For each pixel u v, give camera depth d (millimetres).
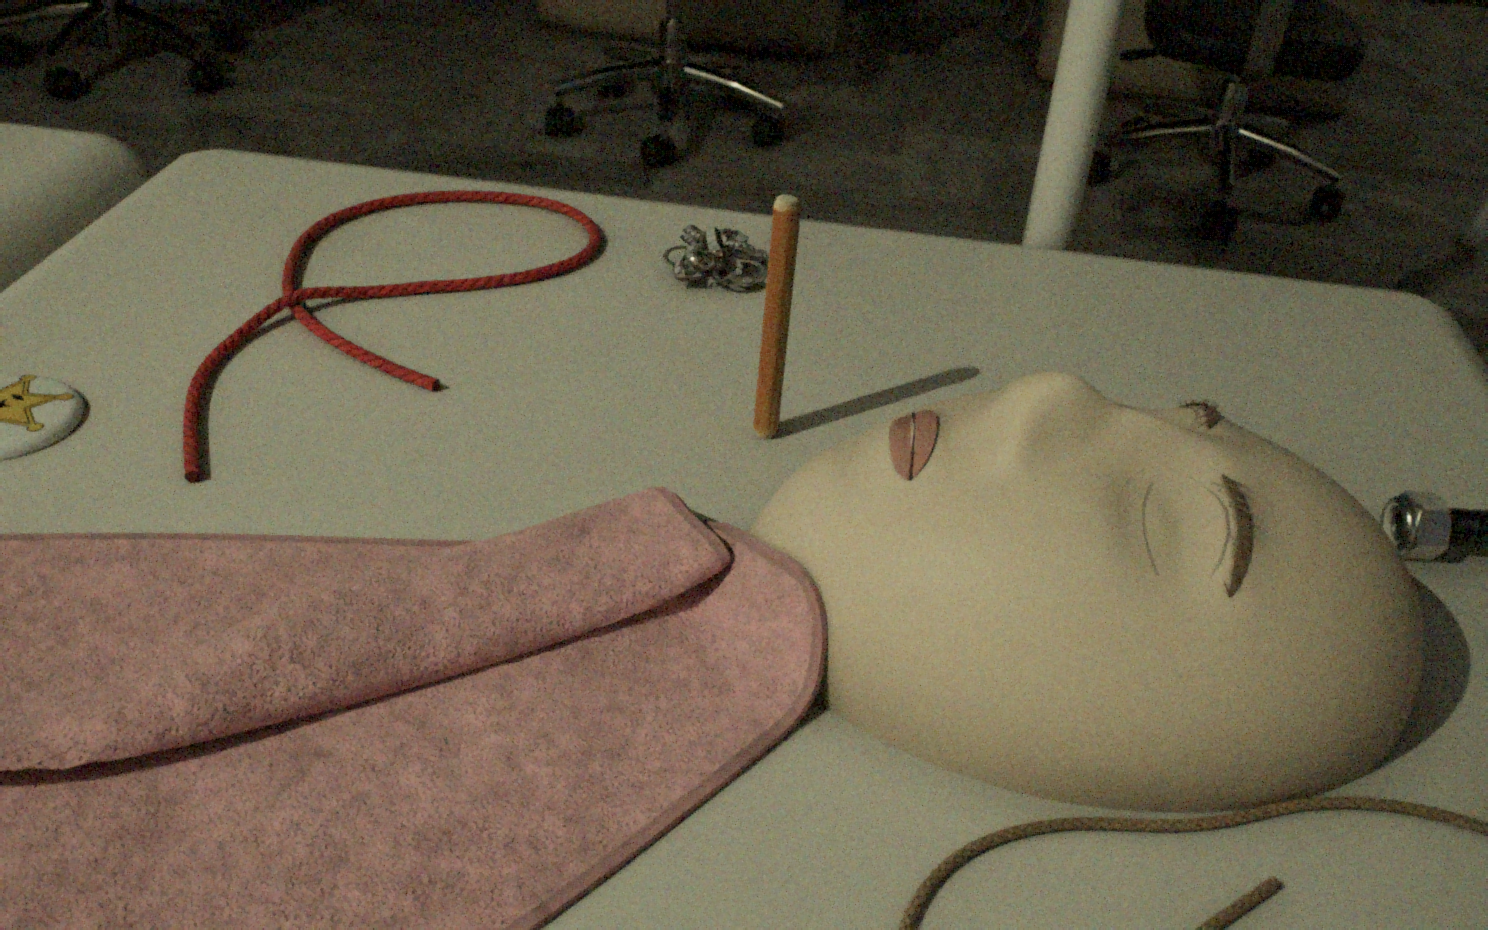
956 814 390
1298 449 572
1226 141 2411
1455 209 2558
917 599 395
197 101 2528
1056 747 388
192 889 346
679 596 452
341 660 397
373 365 566
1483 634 478
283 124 2466
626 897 357
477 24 3050
